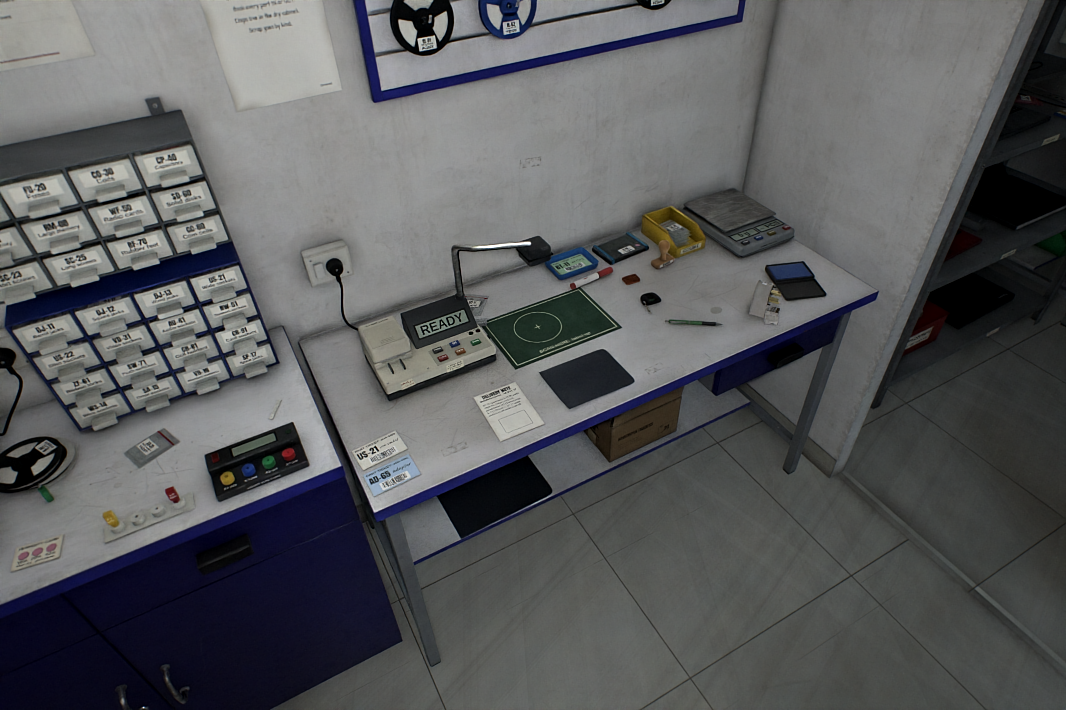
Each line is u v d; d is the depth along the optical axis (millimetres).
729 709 1728
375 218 1581
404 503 1305
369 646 1746
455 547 2109
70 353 1264
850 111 1713
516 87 1564
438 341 1576
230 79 1266
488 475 2116
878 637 1855
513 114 1601
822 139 1819
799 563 2031
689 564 2040
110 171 1122
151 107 1225
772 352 1752
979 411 2472
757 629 1883
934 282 2156
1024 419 2436
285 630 1534
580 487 2268
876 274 1815
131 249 1210
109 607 1238
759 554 2058
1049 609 1900
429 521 1995
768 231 1912
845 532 2107
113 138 1160
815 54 1747
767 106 1949
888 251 1756
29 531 1200
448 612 1949
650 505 2205
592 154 1784
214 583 1335
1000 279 2874
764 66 1902
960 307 2693
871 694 1744
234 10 1206
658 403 2074
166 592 1286
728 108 1927
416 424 1448
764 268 1845
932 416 2461
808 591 1963
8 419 1372
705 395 2352
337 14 1292
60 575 1131
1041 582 1962
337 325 1702
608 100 1710
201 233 1254
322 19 1283
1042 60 2420
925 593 1948
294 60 1301
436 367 1509
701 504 2202
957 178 1543
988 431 2399
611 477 2296
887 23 1549
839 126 1757
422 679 1808
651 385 1515
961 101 1463
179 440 1353
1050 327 2814
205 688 1513
